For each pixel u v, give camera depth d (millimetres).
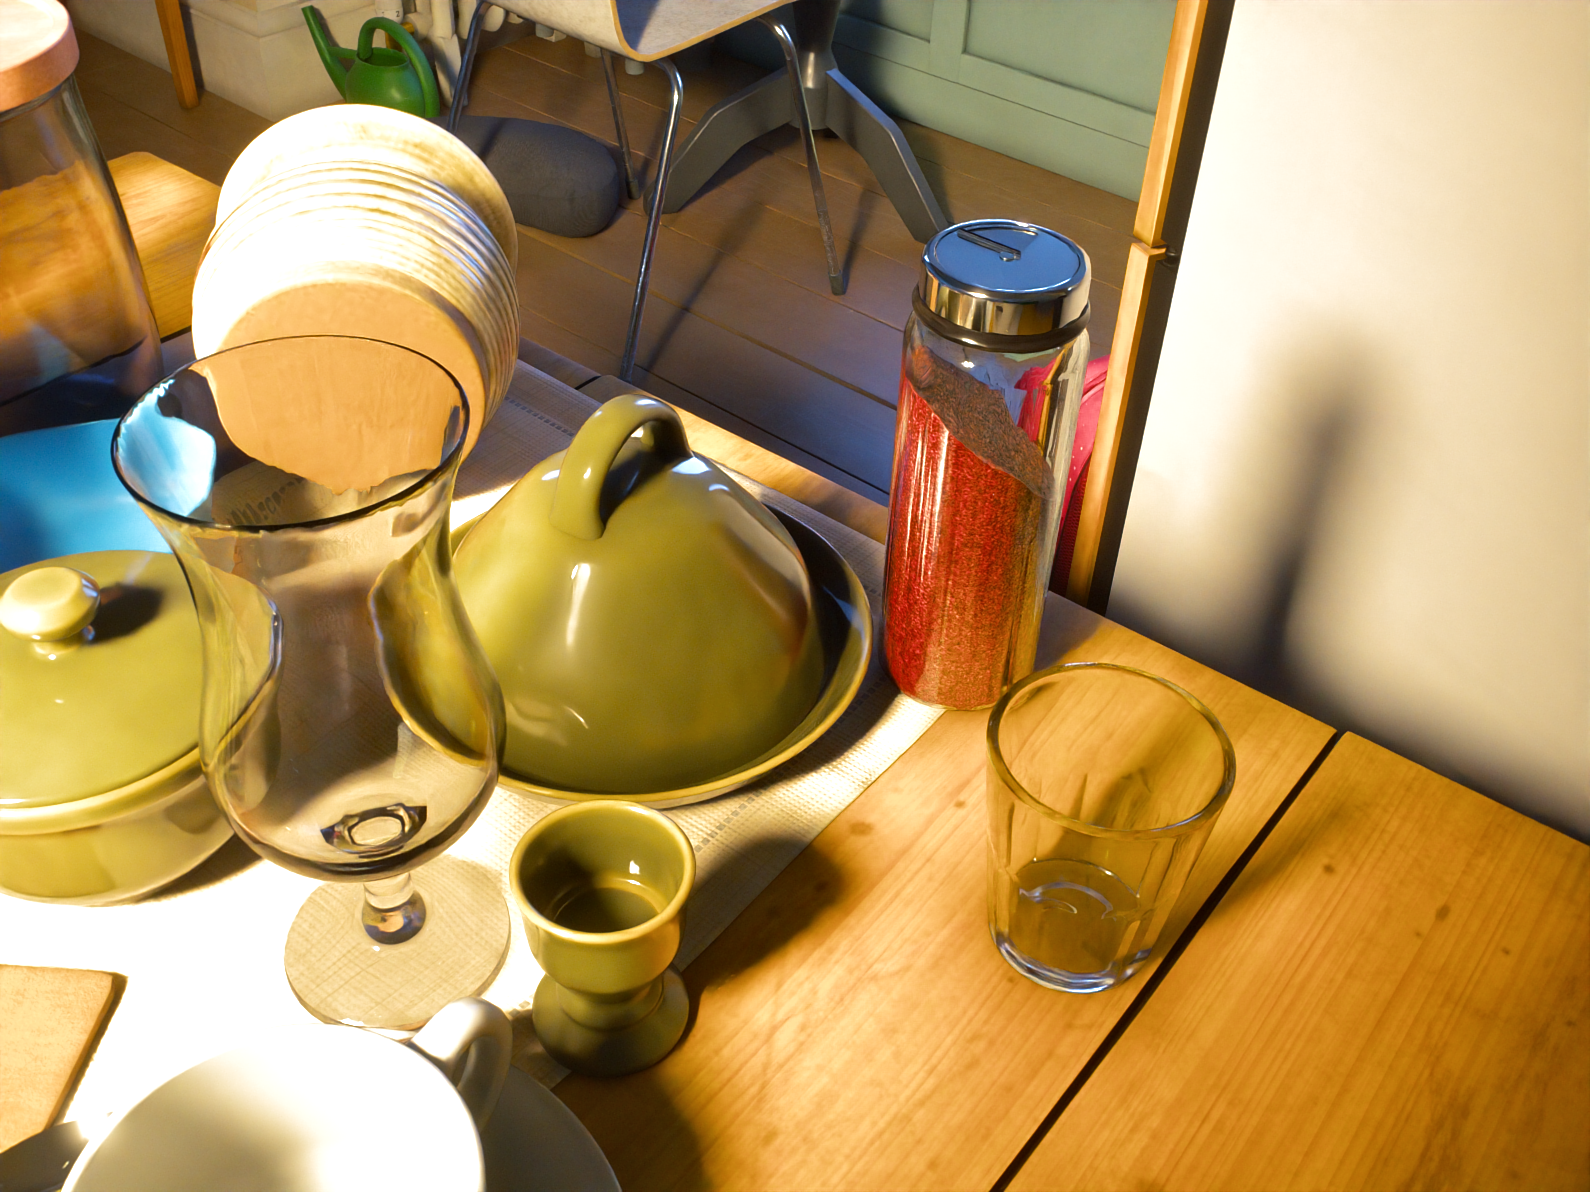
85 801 434
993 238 493
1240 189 824
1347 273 770
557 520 511
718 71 3034
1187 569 955
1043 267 477
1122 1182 429
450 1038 375
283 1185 399
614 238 2478
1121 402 975
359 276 571
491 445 695
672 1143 434
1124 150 2604
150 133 2731
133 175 895
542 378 738
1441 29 682
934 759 553
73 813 433
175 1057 450
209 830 474
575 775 517
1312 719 576
